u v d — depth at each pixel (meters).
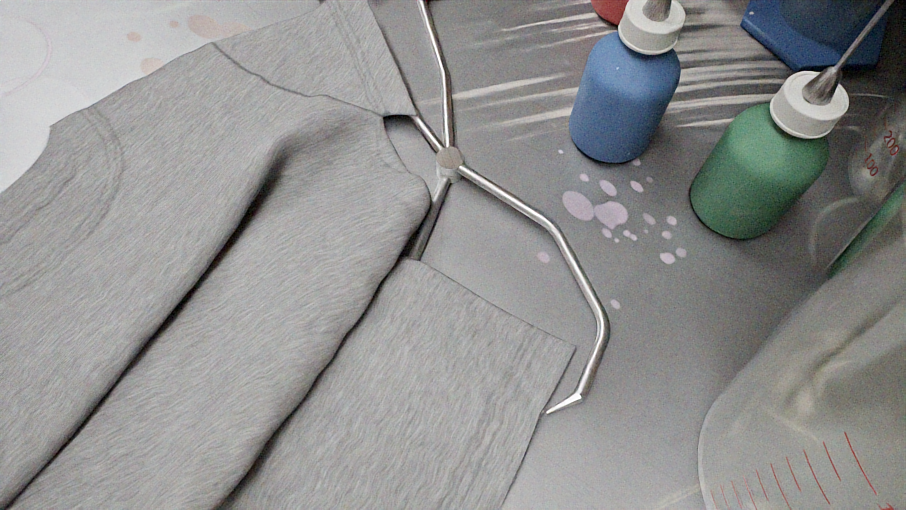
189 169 0.326
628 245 0.319
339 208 0.305
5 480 0.249
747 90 0.368
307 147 0.322
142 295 0.281
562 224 0.323
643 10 0.276
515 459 0.263
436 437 0.269
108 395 0.274
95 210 0.314
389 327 0.290
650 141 0.349
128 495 0.255
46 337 0.272
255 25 0.378
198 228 0.294
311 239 0.296
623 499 0.264
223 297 0.294
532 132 0.349
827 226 0.328
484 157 0.341
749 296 0.309
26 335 0.273
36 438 0.256
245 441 0.248
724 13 0.396
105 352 0.269
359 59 0.357
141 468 0.260
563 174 0.337
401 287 0.297
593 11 0.393
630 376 0.288
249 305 0.288
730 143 0.286
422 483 0.261
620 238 0.321
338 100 0.342
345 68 0.358
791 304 0.307
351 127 0.332
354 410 0.273
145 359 0.281
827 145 0.280
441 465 0.264
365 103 0.345
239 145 0.330
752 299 0.308
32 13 0.376
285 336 0.271
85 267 0.295
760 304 0.307
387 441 0.268
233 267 0.300
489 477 0.262
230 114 0.343
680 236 0.322
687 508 0.264
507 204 0.328
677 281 0.311
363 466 0.263
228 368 0.274
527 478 0.267
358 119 0.335
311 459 0.264
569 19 0.389
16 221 0.311
